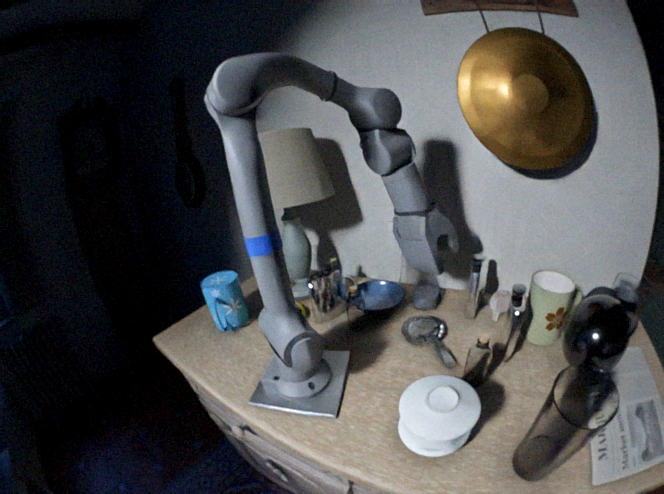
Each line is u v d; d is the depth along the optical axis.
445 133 0.535
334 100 0.338
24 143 0.749
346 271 0.825
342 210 0.754
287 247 0.666
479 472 0.204
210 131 0.936
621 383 0.200
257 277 0.332
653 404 0.114
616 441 0.122
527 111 0.359
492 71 0.368
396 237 0.489
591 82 0.293
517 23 0.334
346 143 0.672
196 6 0.739
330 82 0.311
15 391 0.563
